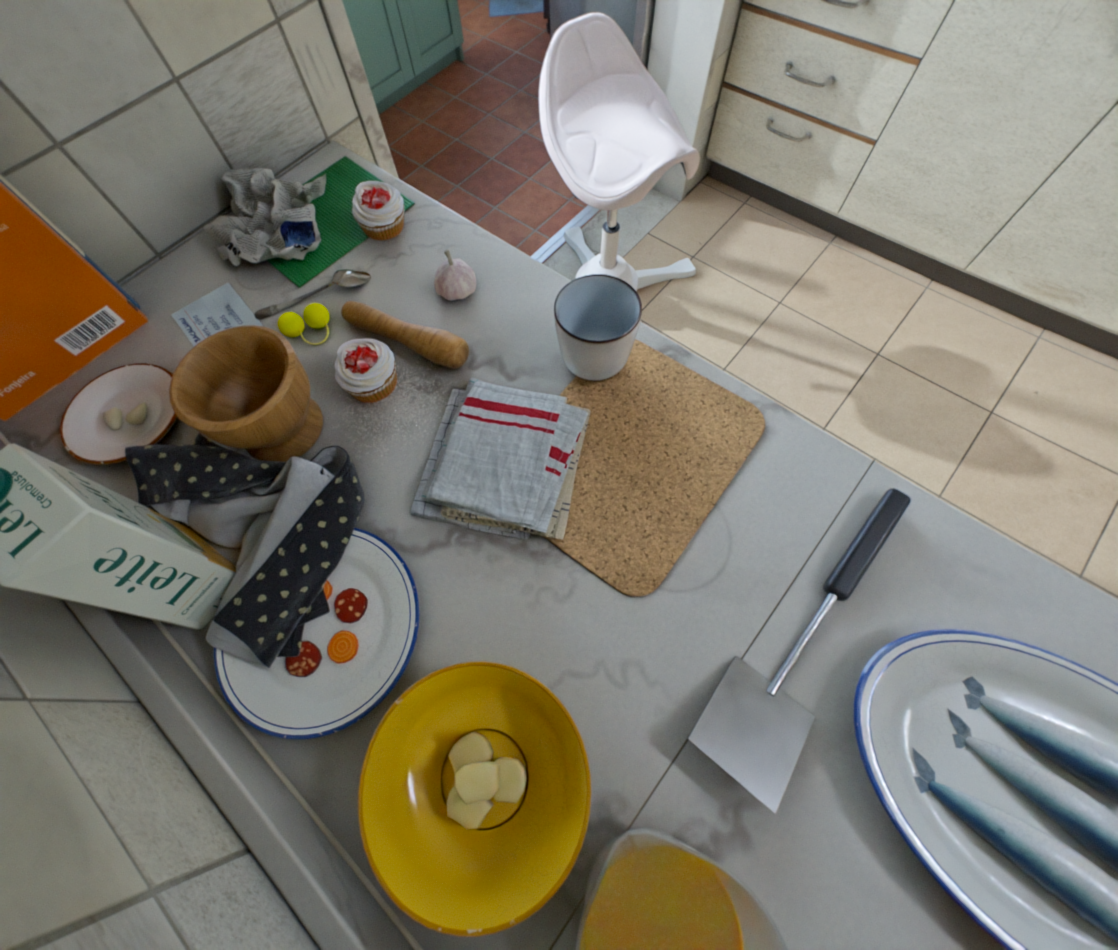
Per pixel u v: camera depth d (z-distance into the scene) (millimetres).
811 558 510
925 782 423
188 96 662
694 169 1248
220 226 707
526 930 404
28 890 255
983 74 1306
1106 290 1450
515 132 2217
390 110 2328
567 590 510
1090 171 1309
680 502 538
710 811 429
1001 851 397
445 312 664
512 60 2433
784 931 396
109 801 330
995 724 439
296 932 359
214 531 534
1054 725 424
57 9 546
